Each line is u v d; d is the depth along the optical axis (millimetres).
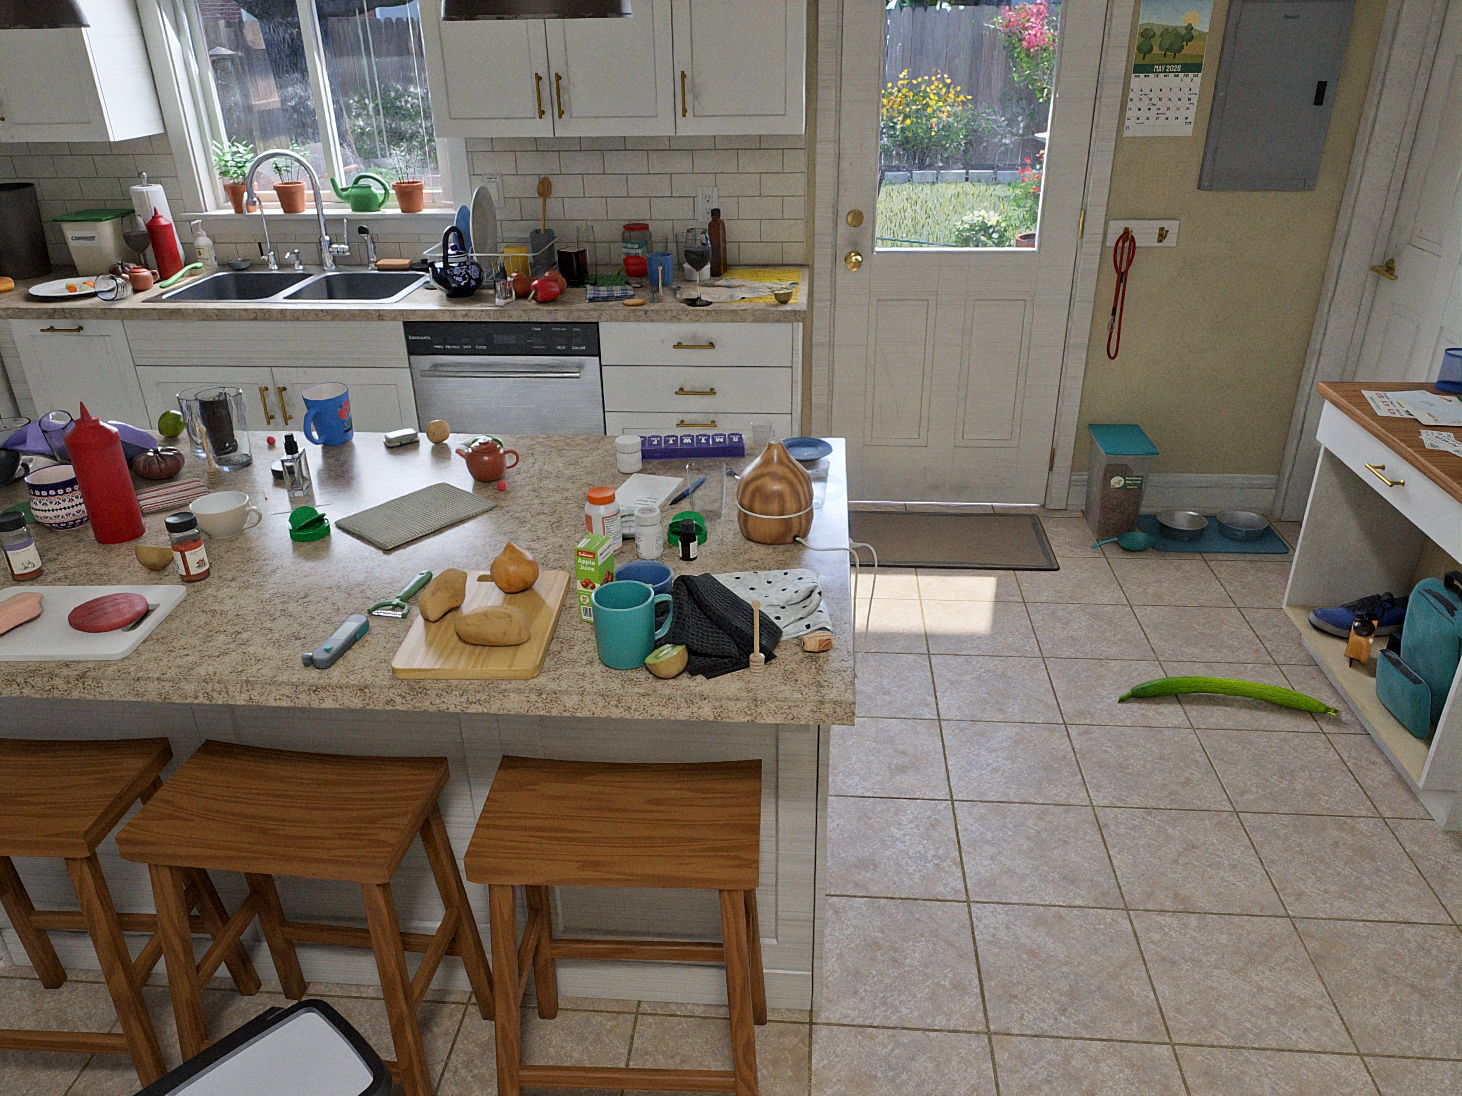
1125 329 3748
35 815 1636
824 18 3377
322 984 2111
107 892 1673
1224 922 2214
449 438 2243
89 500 1775
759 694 1378
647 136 3585
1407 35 3212
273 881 1932
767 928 1967
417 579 1653
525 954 1765
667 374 3302
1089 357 3803
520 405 3384
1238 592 3460
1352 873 2333
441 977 2078
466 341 3299
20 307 3371
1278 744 2745
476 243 3544
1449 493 2249
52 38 3307
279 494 1991
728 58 3175
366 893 1571
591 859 1533
